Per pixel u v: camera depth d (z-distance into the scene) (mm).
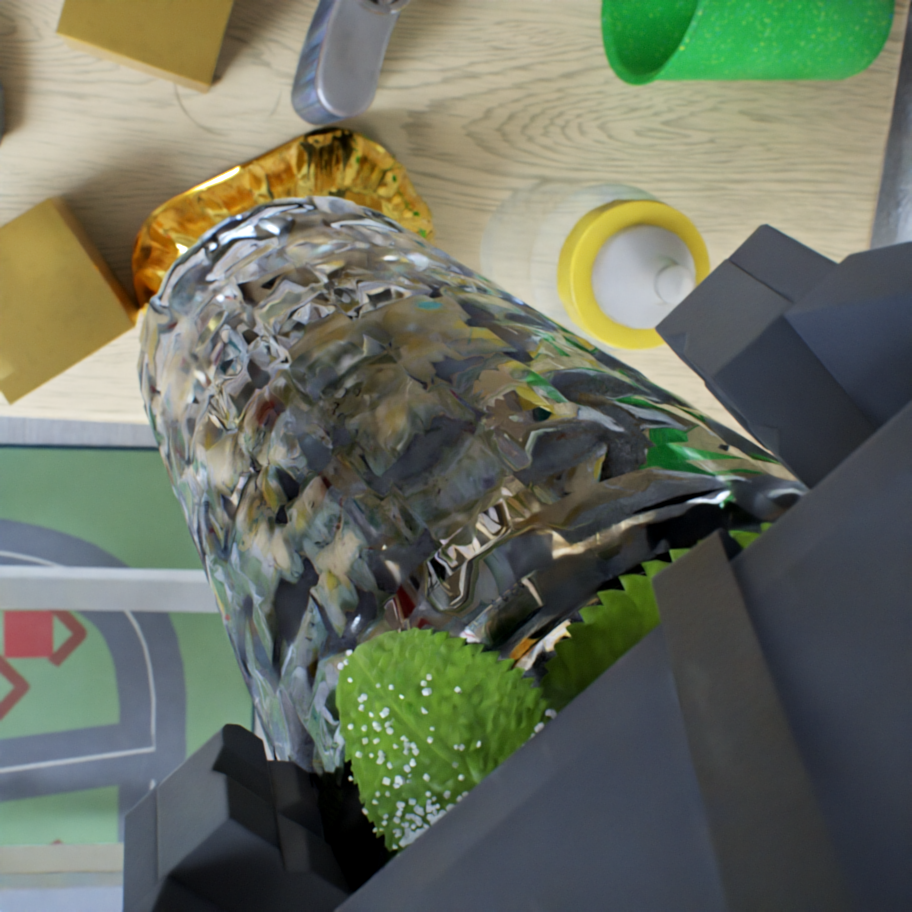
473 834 80
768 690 65
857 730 65
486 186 565
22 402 544
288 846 127
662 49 556
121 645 1472
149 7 467
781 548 78
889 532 72
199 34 472
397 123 551
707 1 488
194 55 474
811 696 68
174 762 1516
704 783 63
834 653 69
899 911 57
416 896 79
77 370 546
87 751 1491
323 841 131
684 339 120
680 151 580
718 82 577
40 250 478
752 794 60
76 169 528
